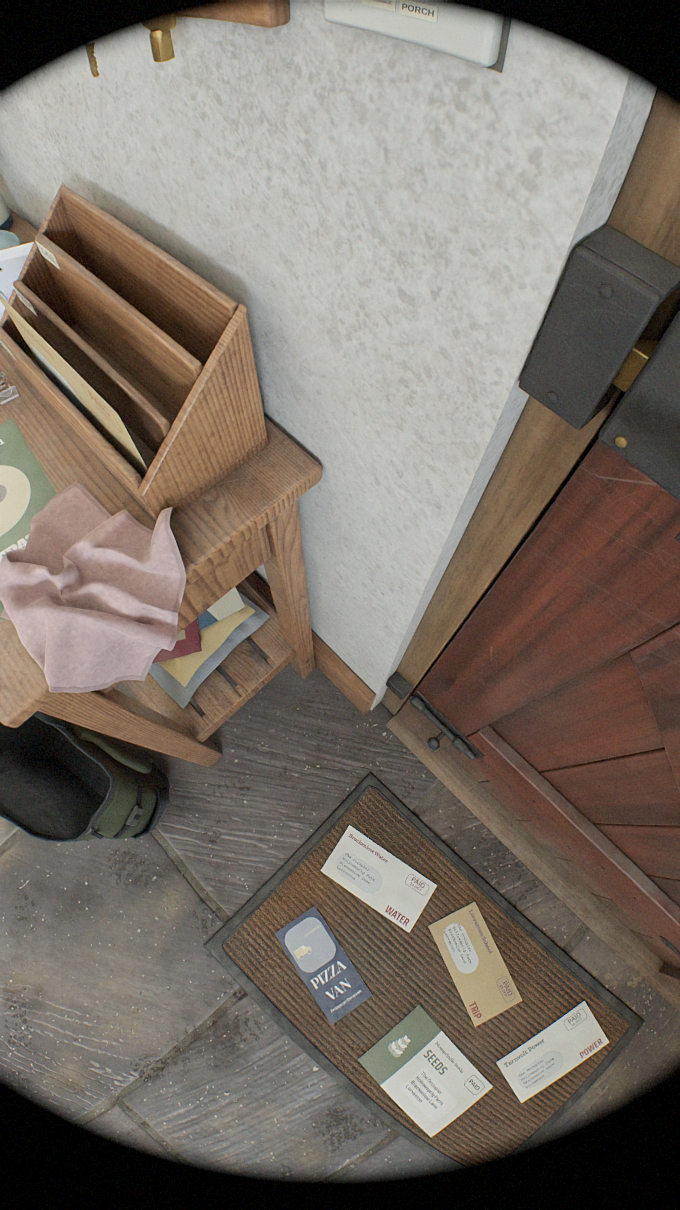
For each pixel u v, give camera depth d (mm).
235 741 1163
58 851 1064
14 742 960
